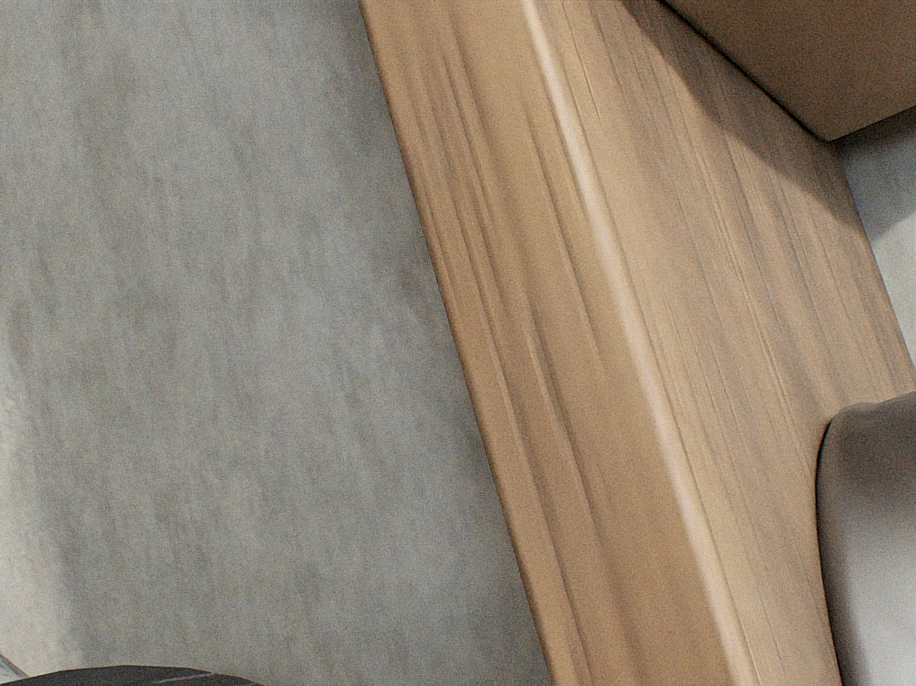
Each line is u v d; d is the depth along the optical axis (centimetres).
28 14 39.6
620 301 14.6
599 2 17.4
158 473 36.2
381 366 33.6
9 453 38.4
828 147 28.2
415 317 33.3
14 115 39.5
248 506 34.9
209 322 35.9
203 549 35.4
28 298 38.6
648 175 16.6
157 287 36.7
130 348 36.9
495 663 31.6
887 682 15.7
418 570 32.7
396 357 33.4
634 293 14.7
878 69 24.5
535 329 14.9
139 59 37.7
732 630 13.8
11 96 39.6
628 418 14.4
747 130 22.1
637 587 14.2
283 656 34.1
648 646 14.1
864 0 21.7
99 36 38.3
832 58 23.5
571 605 14.5
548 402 14.8
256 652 34.4
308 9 35.4
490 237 15.2
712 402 15.6
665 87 18.7
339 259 34.4
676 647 13.9
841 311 23.5
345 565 33.5
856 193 29.0
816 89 24.6
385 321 33.6
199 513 35.5
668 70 19.2
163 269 36.7
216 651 34.9
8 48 39.8
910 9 22.4
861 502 17.3
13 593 37.9
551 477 14.7
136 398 36.7
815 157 26.5
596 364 14.6
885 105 26.2
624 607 14.2
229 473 35.2
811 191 25.0
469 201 15.4
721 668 13.7
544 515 14.7
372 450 33.5
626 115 16.7
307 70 35.3
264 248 35.3
